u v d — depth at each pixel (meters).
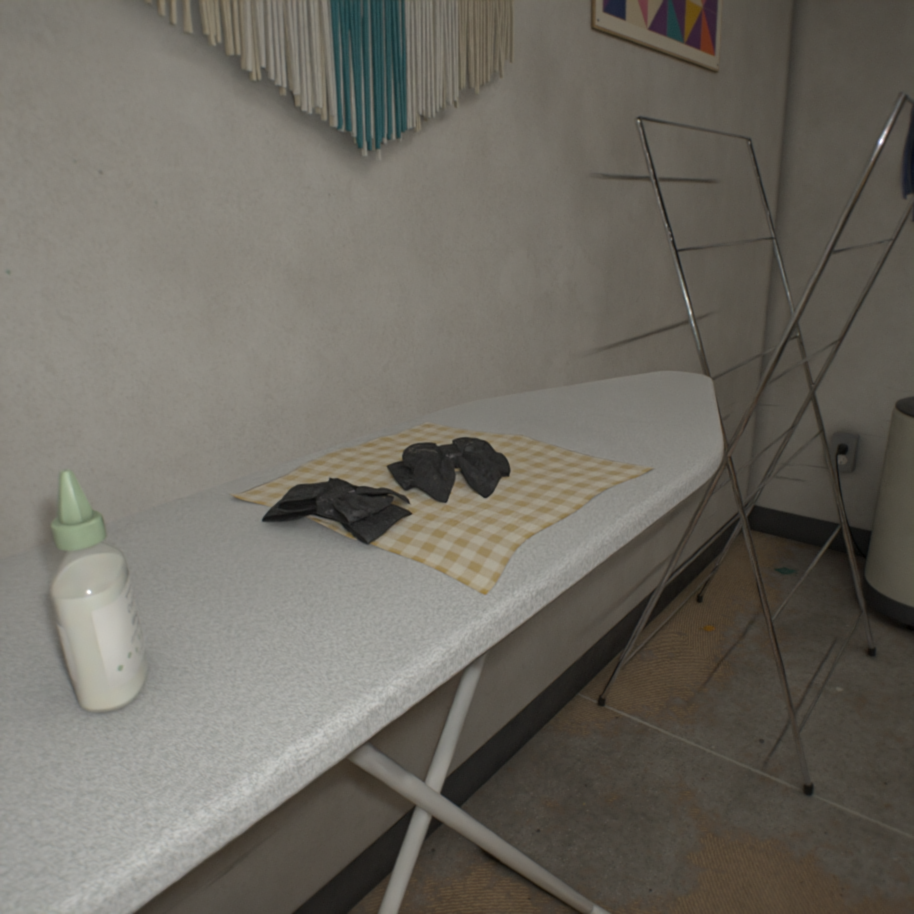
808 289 1.169
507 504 0.649
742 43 1.814
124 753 0.356
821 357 2.293
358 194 0.940
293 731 0.370
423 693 0.429
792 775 1.471
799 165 2.178
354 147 0.919
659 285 1.688
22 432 0.676
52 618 0.483
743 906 1.192
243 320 0.843
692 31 1.572
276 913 1.076
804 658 1.856
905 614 1.928
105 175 0.689
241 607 0.491
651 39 1.438
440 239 1.078
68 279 0.682
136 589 0.519
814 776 1.465
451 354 1.148
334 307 0.945
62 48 0.636
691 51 1.585
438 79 0.974
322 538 0.593
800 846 1.302
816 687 1.741
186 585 0.523
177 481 0.816
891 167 2.023
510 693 1.505
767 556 2.406
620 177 1.455
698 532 2.234
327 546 0.579
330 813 1.131
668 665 1.853
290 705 0.390
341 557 0.559
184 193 0.756
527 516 0.622
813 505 2.438
